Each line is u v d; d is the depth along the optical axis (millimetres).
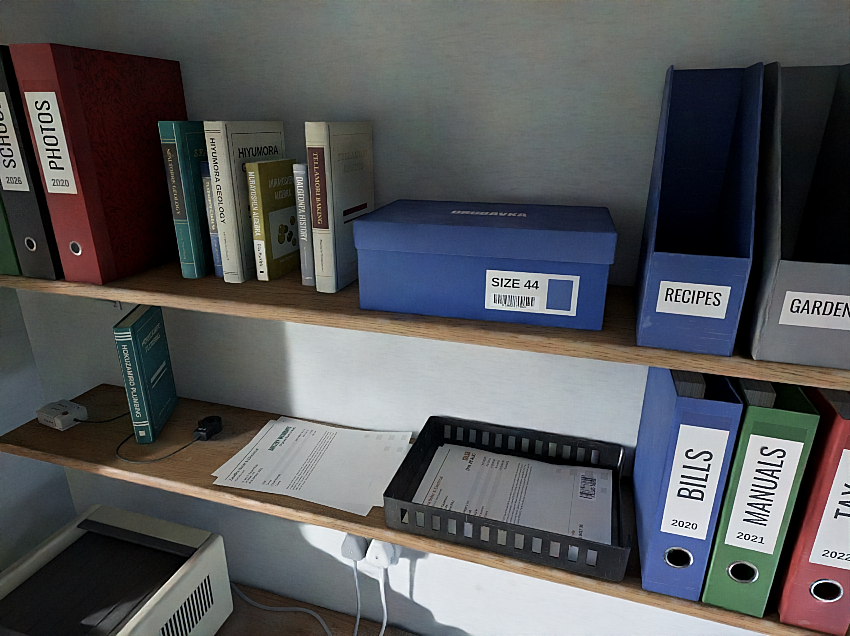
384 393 1043
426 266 683
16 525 1322
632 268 828
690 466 639
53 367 1308
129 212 864
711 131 728
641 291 650
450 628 1196
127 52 967
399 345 997
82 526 1217
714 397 696
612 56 744
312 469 953
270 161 826
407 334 688
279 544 1275
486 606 1143
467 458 968
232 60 912
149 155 891
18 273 876
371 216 713
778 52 689
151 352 1042
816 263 532
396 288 703
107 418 1117
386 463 965
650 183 760
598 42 744
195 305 777
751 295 609
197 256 857
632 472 924
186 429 1078
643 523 757
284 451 1003
